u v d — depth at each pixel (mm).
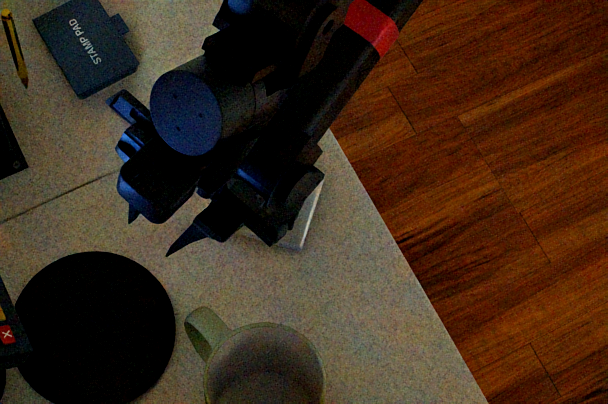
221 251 1191
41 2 1296
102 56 1254
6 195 1206
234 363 1096
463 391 1144
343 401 1137
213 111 880
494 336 1952
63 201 1206
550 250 2015
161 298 1166
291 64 919
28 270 1176
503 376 1926
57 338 1146
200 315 1060
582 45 2175
